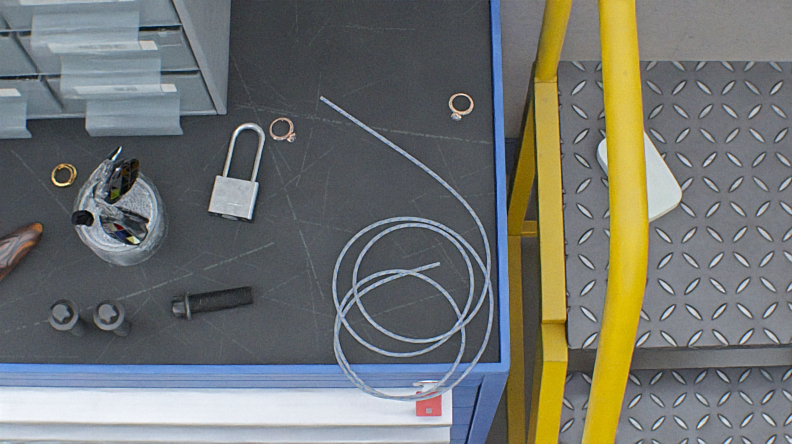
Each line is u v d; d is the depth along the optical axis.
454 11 1.314
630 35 0.922
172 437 1.424
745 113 1.484
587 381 1.662
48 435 1.427
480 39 1.306
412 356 1.228
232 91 1.298
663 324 1.425
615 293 0.909
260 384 1.275
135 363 1.232
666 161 1.471
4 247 1.227
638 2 1.635
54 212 1.271
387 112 1.289
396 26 1.312
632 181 0.893
